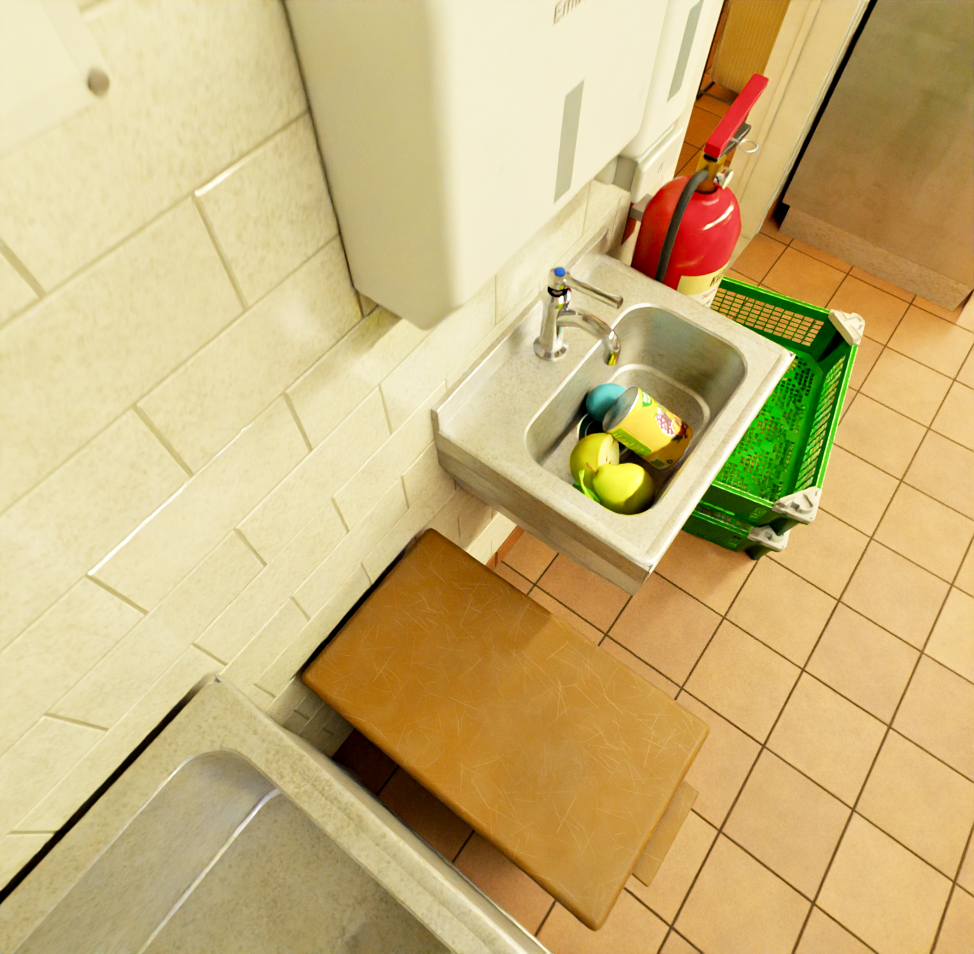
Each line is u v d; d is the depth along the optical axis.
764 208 2.129
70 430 0.420
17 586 0.455
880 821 1.439
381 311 0.637
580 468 0.939
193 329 0.459
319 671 0.939
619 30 0.471
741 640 1.616
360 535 0.886
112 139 0.345
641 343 1.057
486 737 0.901
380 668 0.942
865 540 1.740
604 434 0.948
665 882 1.382
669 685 1.565
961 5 1.587
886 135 1.863
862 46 1.752
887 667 1.590
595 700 0.925
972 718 1.539
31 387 0.383
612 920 1.351
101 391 0.424
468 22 0.338
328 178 0.479
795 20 1.713
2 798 0.569
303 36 0.387
